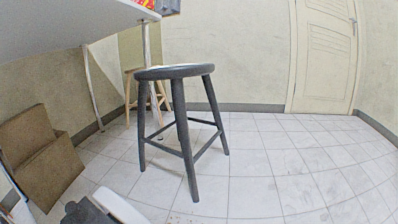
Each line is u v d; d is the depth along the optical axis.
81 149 0.688
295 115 1.081
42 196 0.215
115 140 0.818
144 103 0.464
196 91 1.179
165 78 0.337
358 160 0.443
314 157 0.573
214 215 0.381
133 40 1.059
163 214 0.380
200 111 1.250
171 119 1.114
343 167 0.447
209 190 0.484
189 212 0.394
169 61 1.104
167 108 1.235
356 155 0.482
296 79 0.992
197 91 1.178
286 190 0.435
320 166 0.505
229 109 1.199
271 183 0.483
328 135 0.734
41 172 0.252
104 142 0.788
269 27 0.867
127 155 0.679
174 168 0.602
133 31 1.022
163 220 0.358
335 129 0.790
